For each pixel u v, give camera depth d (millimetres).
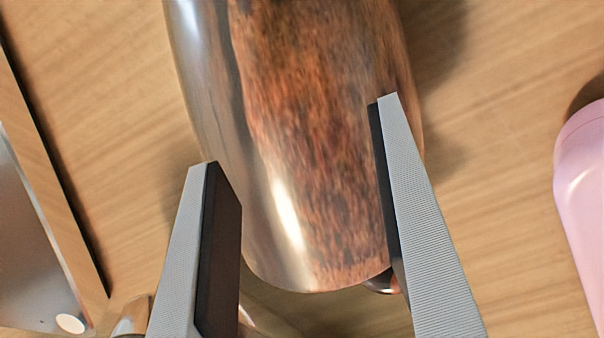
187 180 128
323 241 157
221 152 153
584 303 228
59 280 255
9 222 240
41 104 227
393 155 113
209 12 137
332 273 162
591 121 173
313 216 153
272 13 135
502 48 179
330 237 156
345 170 149
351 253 159
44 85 222
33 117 228
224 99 144
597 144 168
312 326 267
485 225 217
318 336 270
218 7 136
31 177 228
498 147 198
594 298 196
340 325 263
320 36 138
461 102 191
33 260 251
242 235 166
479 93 189
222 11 136
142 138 226
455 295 91
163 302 109
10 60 216
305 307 261
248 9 135
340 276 163
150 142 227
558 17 171
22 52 215
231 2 135
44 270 253
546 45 176
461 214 216
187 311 106
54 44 211
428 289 93
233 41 138
